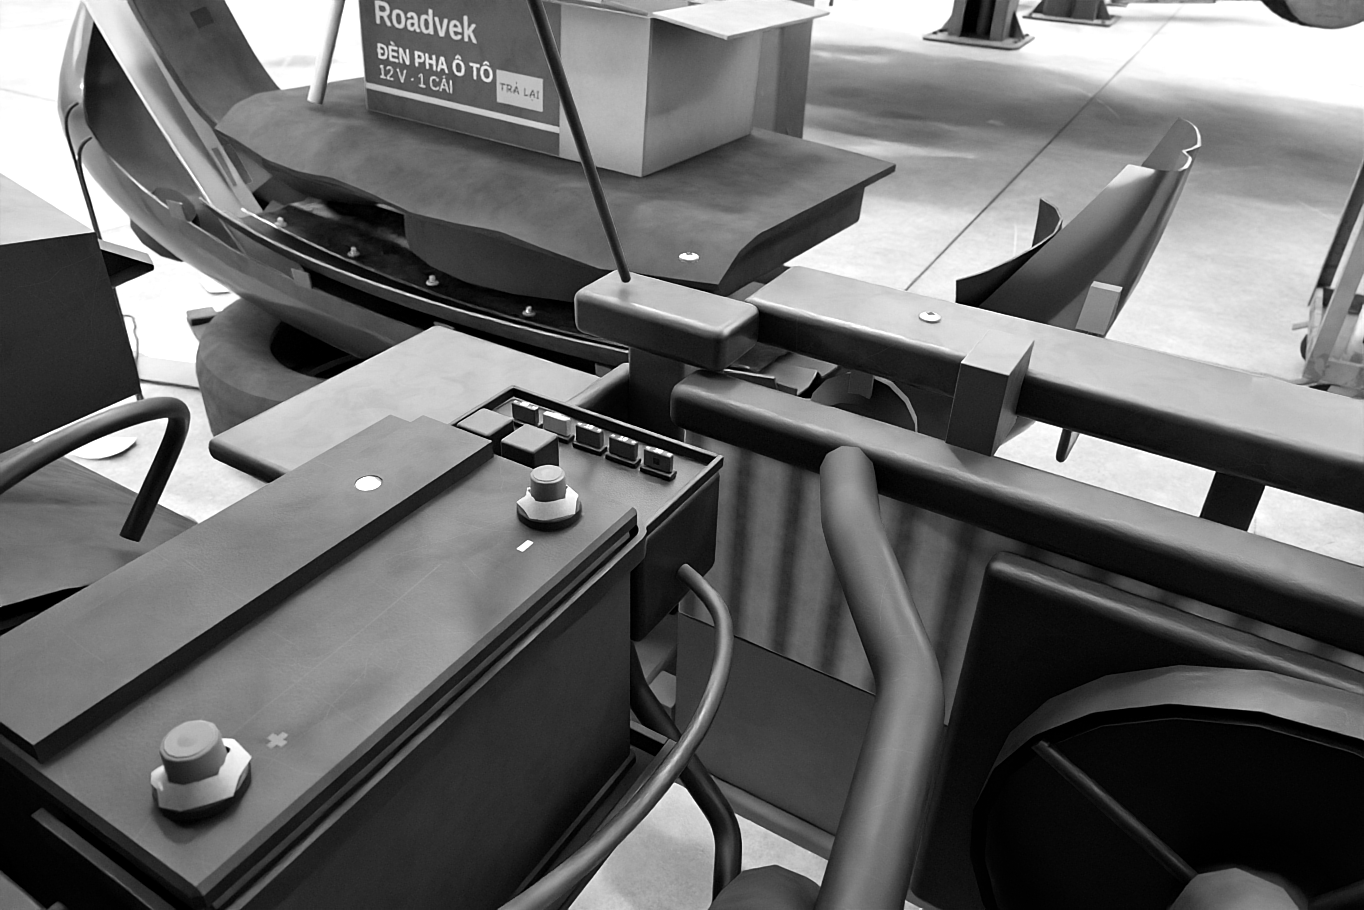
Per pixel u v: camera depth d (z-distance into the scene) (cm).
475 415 63.8
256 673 40.8
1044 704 63.2
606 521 50.2
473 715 42.4
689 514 61.6
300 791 36.0
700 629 81.8
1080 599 59.1
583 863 46.6
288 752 37.4
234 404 163.4
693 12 130.4
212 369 168.1
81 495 63.5
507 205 128.8
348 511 48.6
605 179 135.2
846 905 41.9
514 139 144.4
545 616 46.9
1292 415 61.7
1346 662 55.4
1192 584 57.0
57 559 52.2
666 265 118.6
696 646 83.0
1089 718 59.6
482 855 48.5
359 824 37.8
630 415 87.8
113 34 165.4
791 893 46.0
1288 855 58.5
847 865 43.6
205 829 34.5
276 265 176.7
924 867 76.1
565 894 53.3
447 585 45.7
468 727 44.0
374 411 81.5
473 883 48.6
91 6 163.5
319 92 152.0
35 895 45.9
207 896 32.9
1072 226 108.8
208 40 175.6
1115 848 65.7
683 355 72.0
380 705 39.5
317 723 38.7
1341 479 58.4
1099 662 60.1
